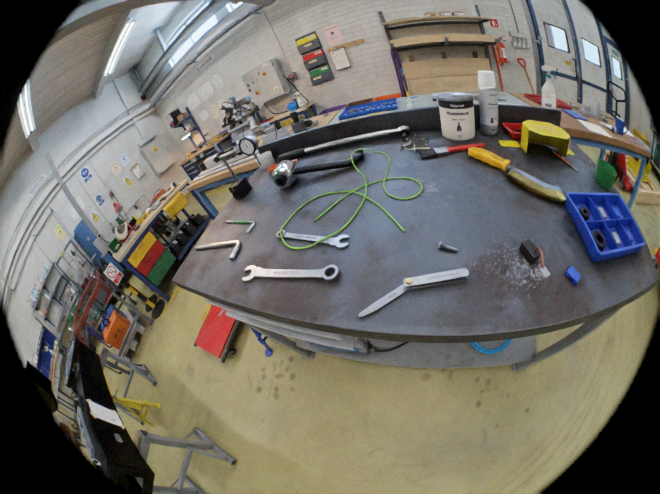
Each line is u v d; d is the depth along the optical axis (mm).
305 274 353
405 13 1537
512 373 580
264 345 1127
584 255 160
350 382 895
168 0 528
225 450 644
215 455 544
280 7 1738
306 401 868
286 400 893
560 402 271
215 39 2069
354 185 512
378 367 911
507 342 587
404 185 446
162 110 3435
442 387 711
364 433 661
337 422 741
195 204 3893
